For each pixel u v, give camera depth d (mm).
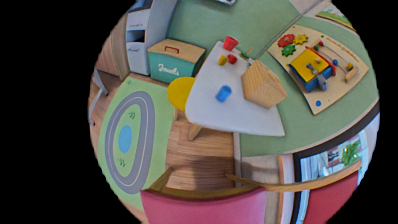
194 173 435
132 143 244
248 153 558
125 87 296
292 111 368
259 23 444
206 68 279
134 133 286
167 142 439
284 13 287
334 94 165
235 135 752
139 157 242
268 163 392
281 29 452
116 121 173
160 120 472
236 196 154
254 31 523
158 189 82
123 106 259
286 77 438
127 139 221
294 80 371
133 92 362
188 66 510
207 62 303
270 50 595
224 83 291
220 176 518
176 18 299
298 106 342
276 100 316
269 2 225
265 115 339
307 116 288
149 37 224
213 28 489
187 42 562
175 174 356
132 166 162
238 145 669
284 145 353
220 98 222
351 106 86
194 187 370
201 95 212
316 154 255
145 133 353
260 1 235
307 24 223
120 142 158
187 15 313
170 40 438
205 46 642
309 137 253
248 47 677
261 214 118
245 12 358
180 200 83
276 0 183
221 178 511
